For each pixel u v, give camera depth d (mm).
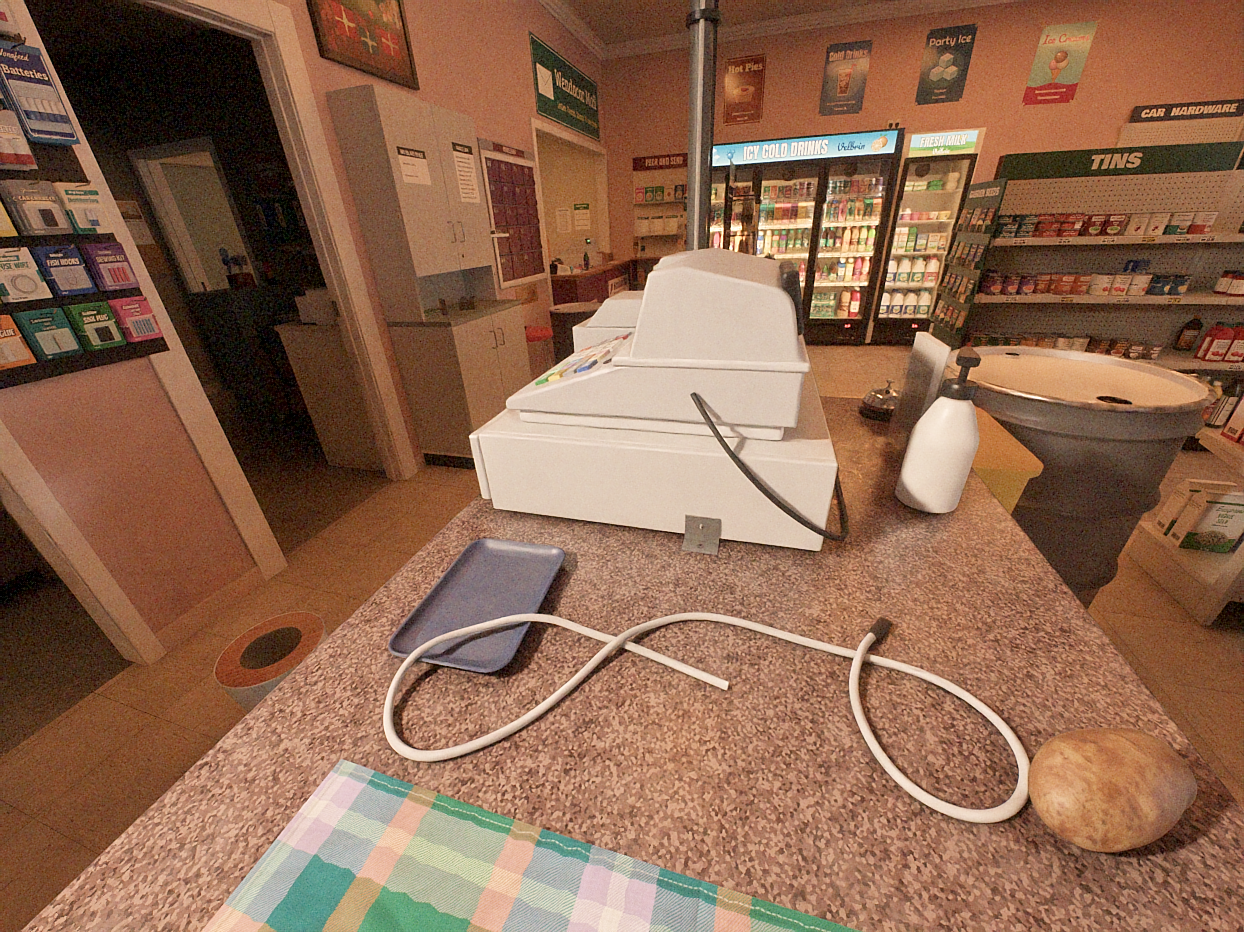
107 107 3616
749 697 356
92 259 1334
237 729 349
